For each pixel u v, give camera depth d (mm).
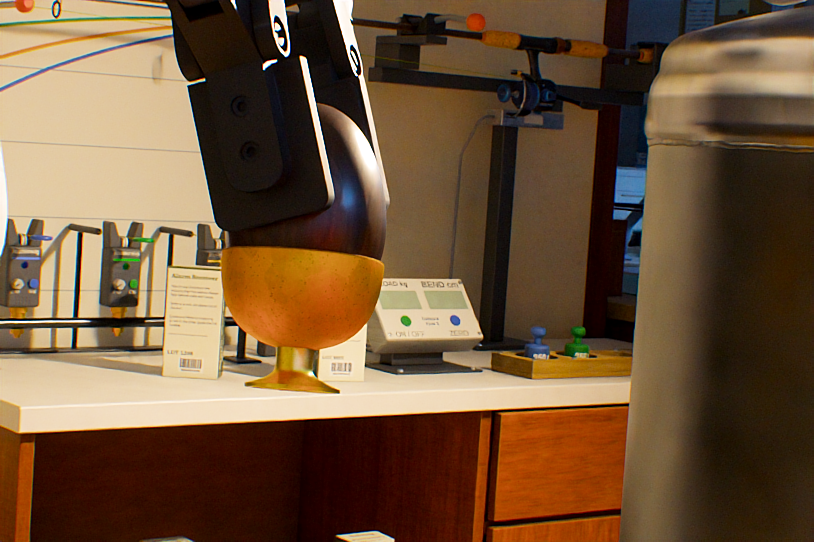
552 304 2927
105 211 2400
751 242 512
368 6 2648
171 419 1984
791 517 501
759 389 509
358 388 2179
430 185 2751
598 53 2714
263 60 441
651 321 562
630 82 2816
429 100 2734
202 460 2520
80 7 2349
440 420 2349
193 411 2000
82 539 2417
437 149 2752
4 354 2276
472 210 2806
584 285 2967
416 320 2379
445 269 2784
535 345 2419
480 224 2818
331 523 2557
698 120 531
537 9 2848
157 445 2473
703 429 527
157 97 2431
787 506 502
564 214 2925
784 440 502
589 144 2943
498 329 2739
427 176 2745
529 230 2882
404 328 2359
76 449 2398
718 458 521
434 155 2750
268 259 450
